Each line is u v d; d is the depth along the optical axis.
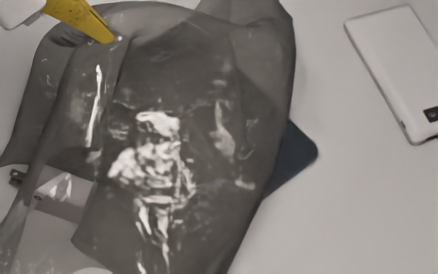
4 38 0.856
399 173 0.803
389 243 0.765
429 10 0.909
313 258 0.753
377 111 0.838
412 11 0.886
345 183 0.794
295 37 0.879
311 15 0.895
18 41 0.855
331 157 0.808
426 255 0.760
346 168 0.803
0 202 0.764
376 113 0.837
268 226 0.767
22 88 0.827
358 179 0.797
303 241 0.761
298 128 0.810
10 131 0.802
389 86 0.836
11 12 0.536
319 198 0.785
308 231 0.767
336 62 0.866
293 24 0.887
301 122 0.826
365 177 0.799
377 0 0.912
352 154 0.811
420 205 0.786
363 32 0.867
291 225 0.769
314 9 0.900
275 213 0.774
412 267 0.753
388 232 0.770
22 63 0.842
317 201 0.783
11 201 0.765
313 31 0.884
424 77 0.843
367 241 0.764
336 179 0.796
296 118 0.828
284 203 0.780
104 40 0.657
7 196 0.767
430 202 0.789
